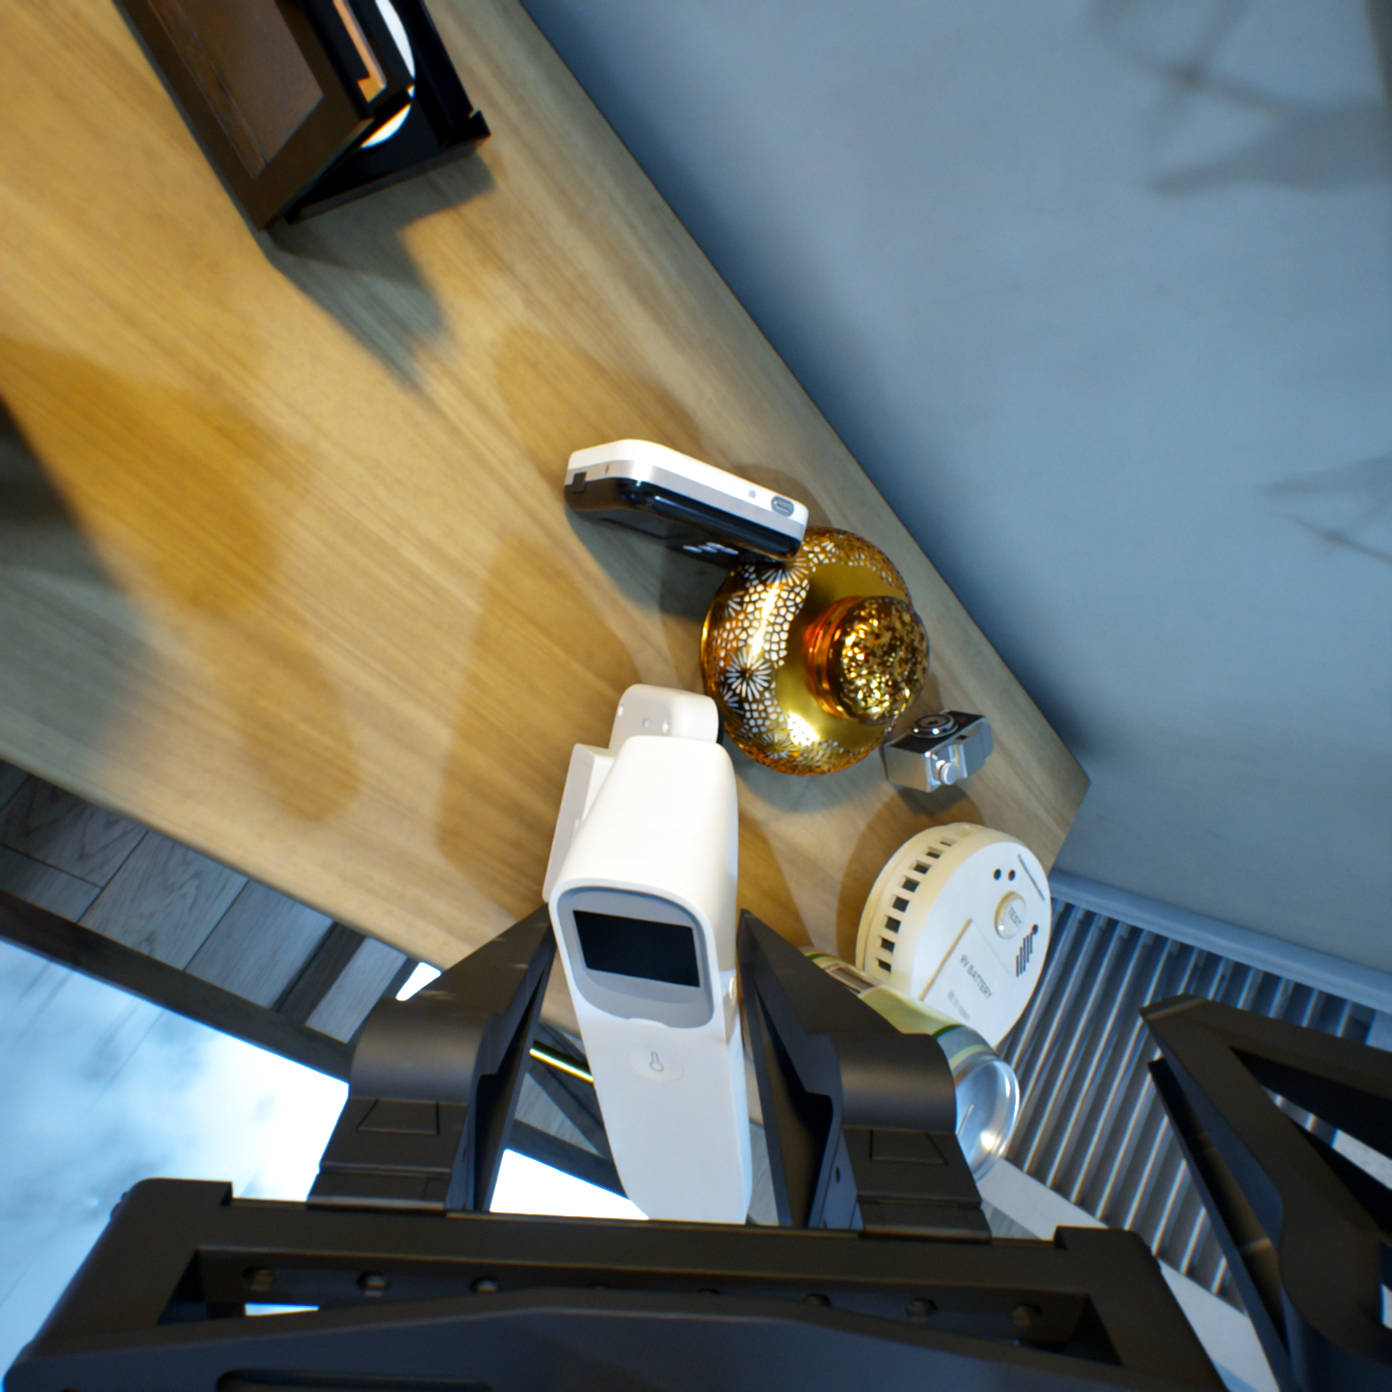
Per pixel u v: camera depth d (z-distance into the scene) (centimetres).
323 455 28.4
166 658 26.6
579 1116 72.5
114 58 23.9
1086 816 71.5
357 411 28.8
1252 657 42.3
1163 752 55.3
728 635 35.5
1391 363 26.6
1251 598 38.8
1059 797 57.7
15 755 25.0
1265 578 37.3
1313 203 24.0
